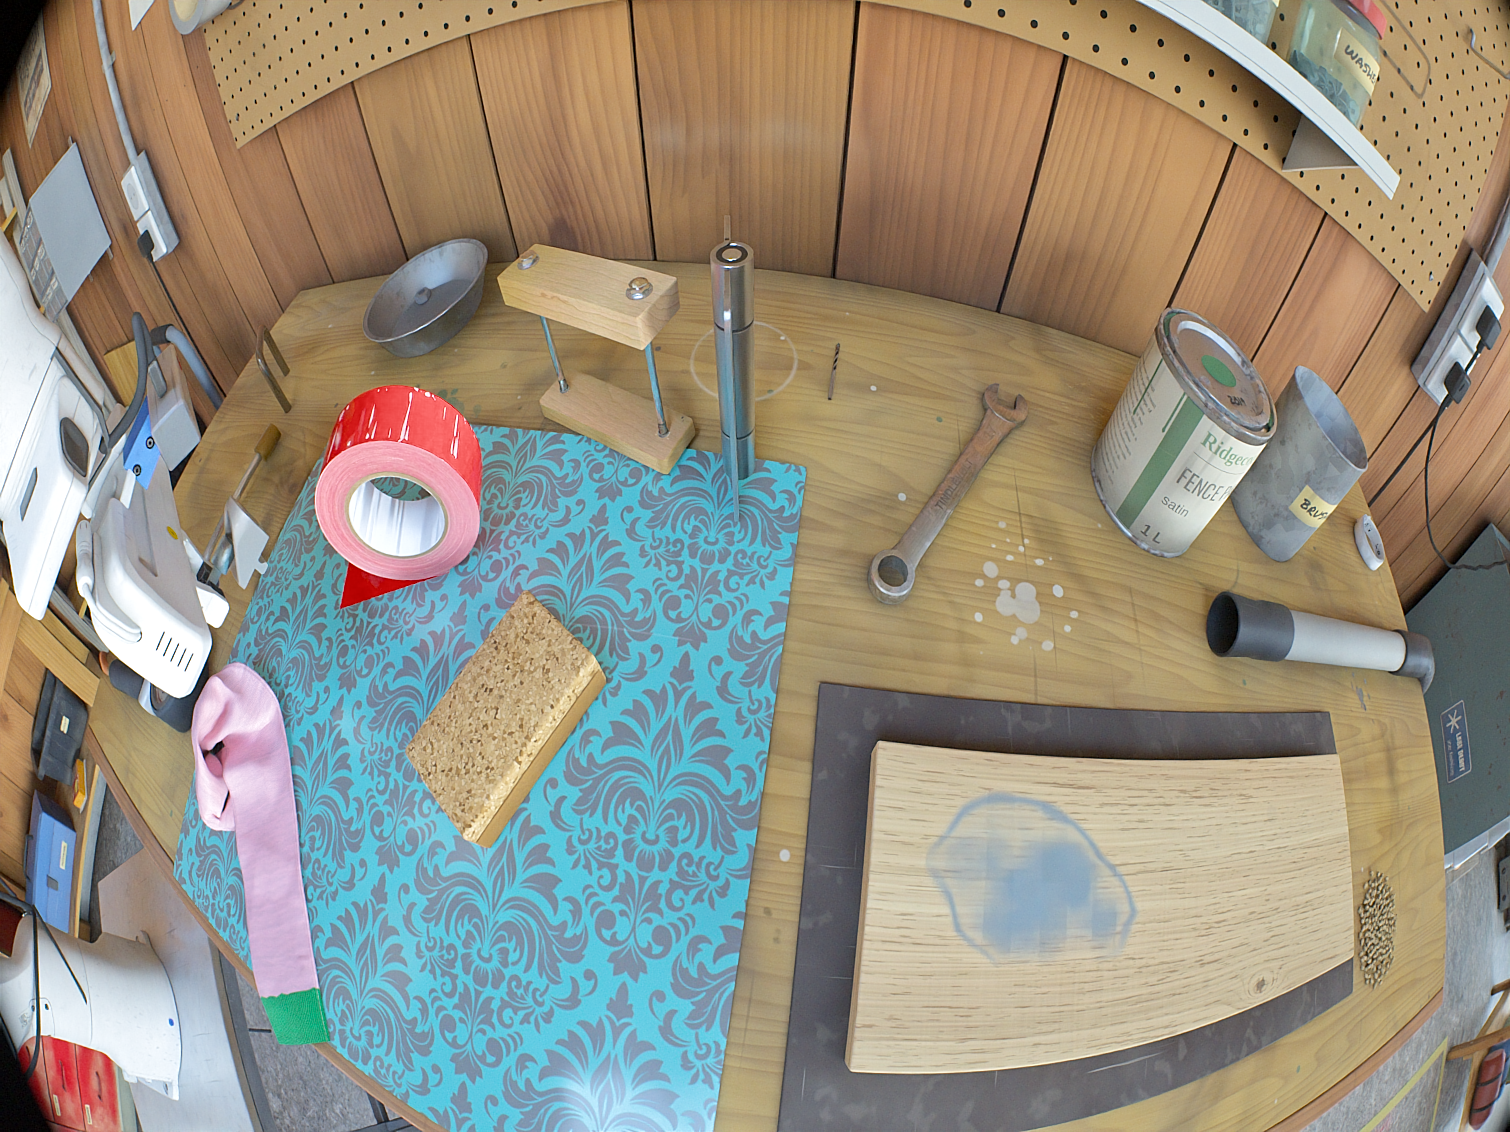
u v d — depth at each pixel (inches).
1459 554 17.21
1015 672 12.08
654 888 9.67
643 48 13.46
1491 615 12.54
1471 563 15.17
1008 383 16.83
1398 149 6.34
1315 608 13.00
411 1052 7.34
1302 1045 6.53
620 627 12.30
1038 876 9.04
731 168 16.56
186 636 5.76
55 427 2.49
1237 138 10.12
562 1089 7.56
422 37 11.60
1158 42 9.24
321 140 14.70
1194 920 8.25
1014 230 16.28
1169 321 11.71
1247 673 11.94
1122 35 9.58
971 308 18.75
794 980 8.89
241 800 8.94
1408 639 10.54
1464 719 14.39
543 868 9.67
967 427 15.73
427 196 17.58
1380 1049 5.16
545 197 17.82
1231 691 11.70
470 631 12.06
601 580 12.86
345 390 16.54
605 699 11.47
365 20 10.50
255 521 9.71
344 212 17.77
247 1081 8.42
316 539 13.17
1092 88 11.80
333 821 9.45
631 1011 8.49
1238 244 13.40
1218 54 8.56
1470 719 13.70
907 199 16.41
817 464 14.82
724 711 11.46
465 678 10.30
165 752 9.14
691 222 18.33
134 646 4.56
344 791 9.84
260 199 16.27
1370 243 9.51
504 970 8.58
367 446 9.17
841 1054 8.19
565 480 14.28
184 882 7.45
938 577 13.25
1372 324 12.26
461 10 11.14
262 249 18.70
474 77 13.89
